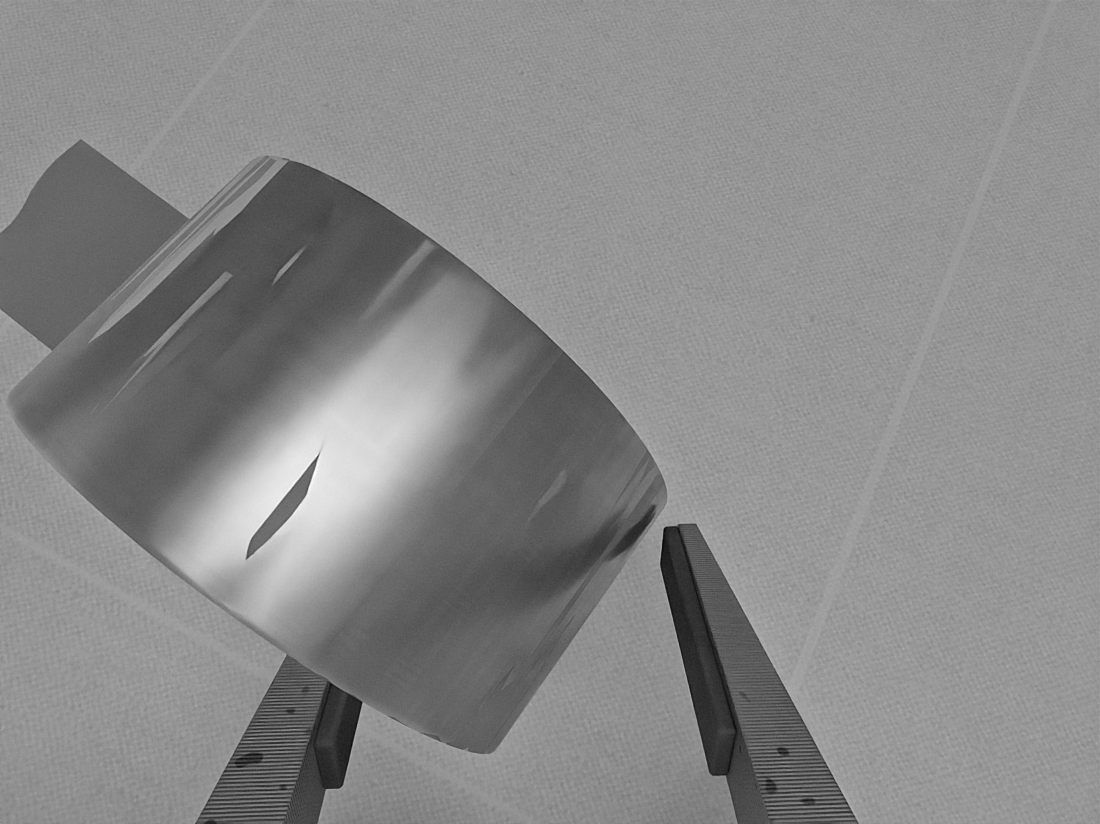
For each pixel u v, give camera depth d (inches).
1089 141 6.56
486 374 2.75
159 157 6.08
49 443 2.59
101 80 6.28
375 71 6.43
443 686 2.79
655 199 6.18
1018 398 5.81
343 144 6.20
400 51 6.51
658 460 5.53
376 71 6.43
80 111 6.18
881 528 5.45
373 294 2.71
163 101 6.24
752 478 5.52
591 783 4.86
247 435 2.53
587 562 3.20
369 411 2.61
